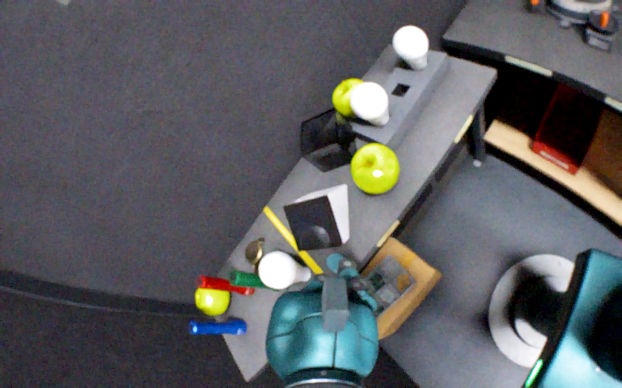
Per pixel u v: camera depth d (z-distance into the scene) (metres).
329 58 0.458
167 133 0.371
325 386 0.130
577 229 0.729
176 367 0.425
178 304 0.576
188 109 0.370
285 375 0.156
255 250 0.536
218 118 0.408
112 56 0.262
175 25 0.288
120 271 0.443
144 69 0.298
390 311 0.932
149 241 0.452
